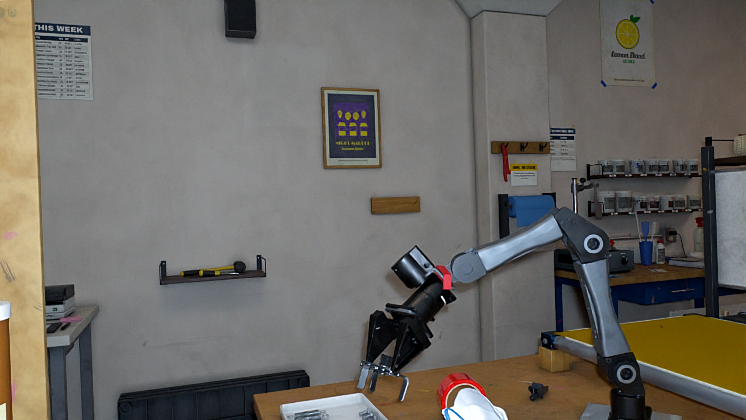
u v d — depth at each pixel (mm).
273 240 2950
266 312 2936
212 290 2845
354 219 3100
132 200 2722
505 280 3232
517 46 3267
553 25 3550
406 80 3209
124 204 2710
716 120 4015
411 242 3214
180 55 2799
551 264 3339
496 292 3212
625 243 3734
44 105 2598
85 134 2655
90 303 2658
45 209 2597
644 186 3791
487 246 1101
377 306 3143
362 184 3117
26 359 837
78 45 2645
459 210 3319
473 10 3260
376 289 3141
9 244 831
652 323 1622
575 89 3604
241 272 2806
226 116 2873
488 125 3202
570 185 3587
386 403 1314
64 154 2625
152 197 2752
